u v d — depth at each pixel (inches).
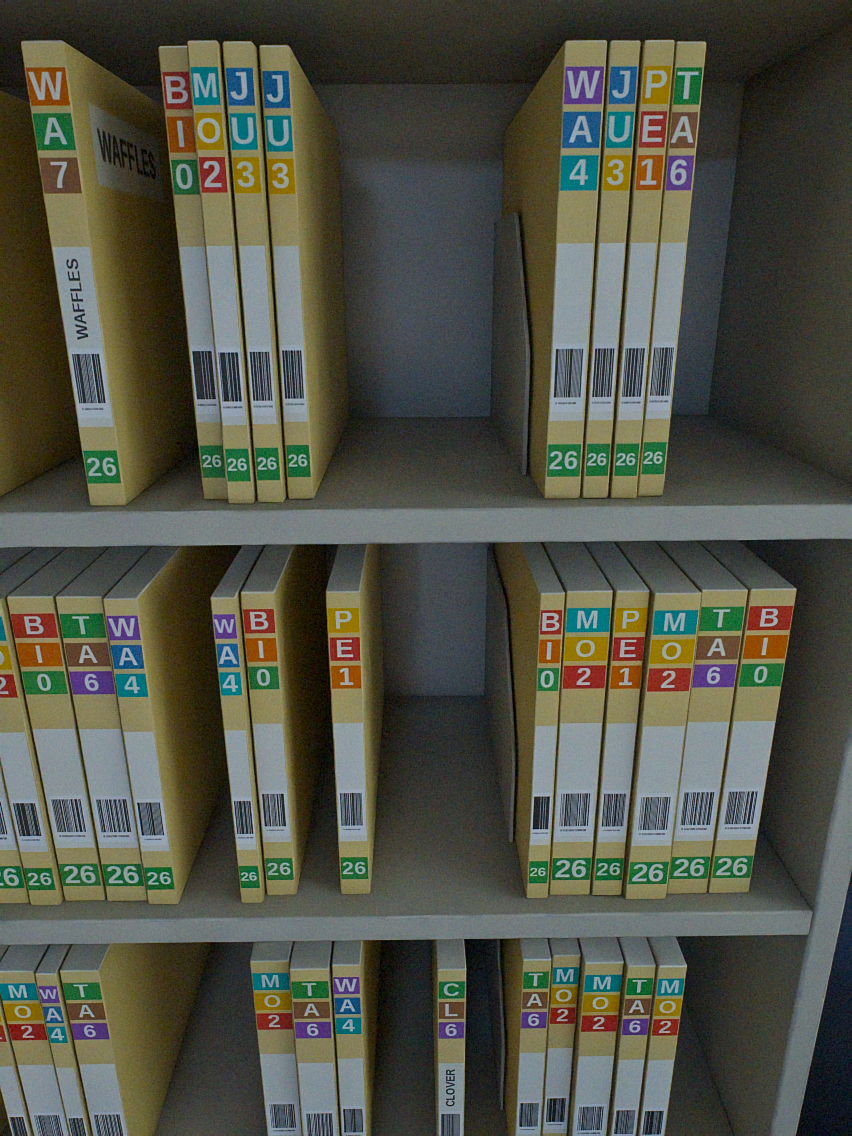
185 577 24.52
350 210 28.48
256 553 23.38
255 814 22.53
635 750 22.22
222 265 17.59
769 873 24.52
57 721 21.62
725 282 29.13
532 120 20.81
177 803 23.47
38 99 16.43
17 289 21.13
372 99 27.33
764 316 25.92
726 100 27.43
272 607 20.72
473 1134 29.15
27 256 21.70
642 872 23.20
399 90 27.25
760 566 22.04
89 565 22.72
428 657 34.37
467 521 19.07
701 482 21.07
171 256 23.13
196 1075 31.38
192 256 17.89
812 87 22.67
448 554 32.82
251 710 21.74
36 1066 25.58
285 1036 25.60
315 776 28.47
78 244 17.36
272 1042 25.68
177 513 18.95
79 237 17.31
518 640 24.75
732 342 28.54
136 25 20.48
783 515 19.08
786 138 24.27
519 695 24.64
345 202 28.39
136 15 19.69
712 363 30.36
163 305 22.35
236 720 21.47
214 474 19.55
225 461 19.06
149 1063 28.74
